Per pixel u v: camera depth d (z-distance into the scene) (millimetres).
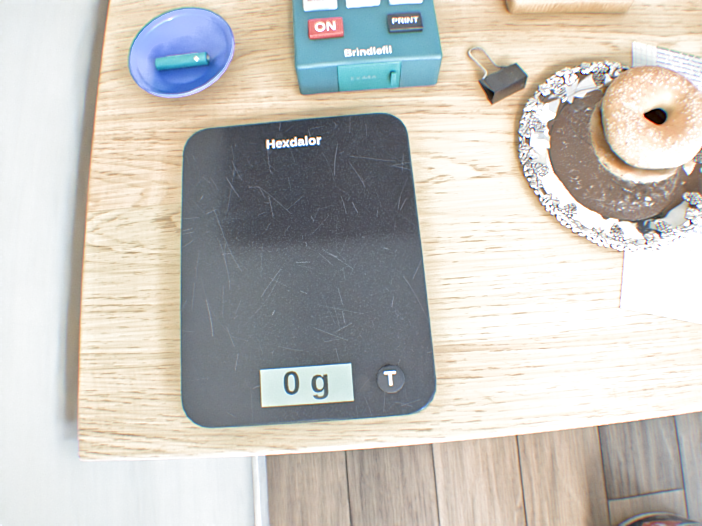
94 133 430
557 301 382
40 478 345
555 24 445
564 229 396
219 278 375
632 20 445
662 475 1080
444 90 430
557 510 1071
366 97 430
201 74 435
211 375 358
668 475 1079
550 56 436
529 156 400
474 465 1102
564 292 384
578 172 406
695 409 359
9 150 343
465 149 415
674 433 1102
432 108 426
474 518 1073
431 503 1084
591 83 424
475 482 1093
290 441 362
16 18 351
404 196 387
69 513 375
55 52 408
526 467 1097
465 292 386
